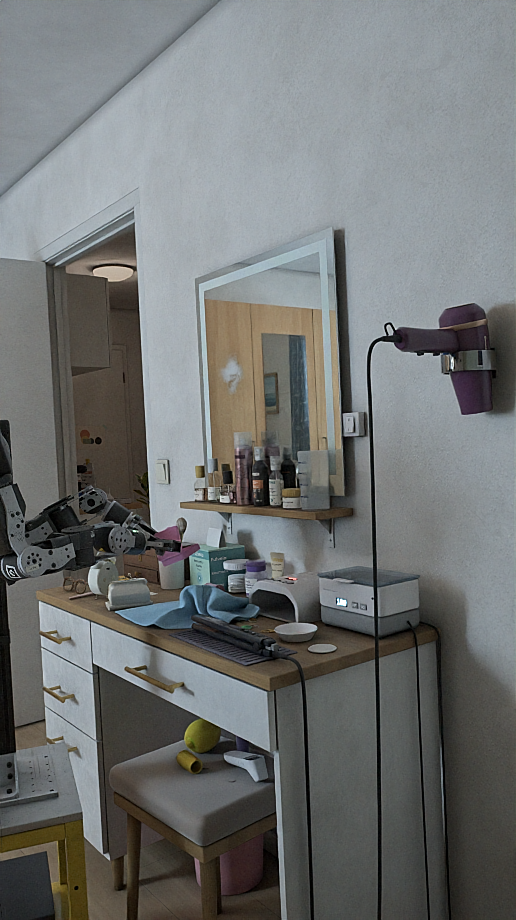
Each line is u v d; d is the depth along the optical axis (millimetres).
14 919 1463
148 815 1564
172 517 2451
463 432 1500
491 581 1467
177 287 2340
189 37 2202
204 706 1468
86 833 1989
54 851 2165
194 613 1740
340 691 1401
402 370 1619
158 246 2419
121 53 2323
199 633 1594
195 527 2340
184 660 1520
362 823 1436
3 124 2788
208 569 2022
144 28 2189
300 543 1931
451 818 1584
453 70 1467
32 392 3174
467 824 1551
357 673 1428
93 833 1951
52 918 1474
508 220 1389
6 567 1389
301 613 1631
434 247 1530
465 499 1505
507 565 1436
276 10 1881
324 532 1854
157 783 1571
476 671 1509
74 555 1453
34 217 3253
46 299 3211
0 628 1529
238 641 1463
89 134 2772
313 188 1811
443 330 1347
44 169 3132
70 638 1991
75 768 2024
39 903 1511
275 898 1895
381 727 1467
